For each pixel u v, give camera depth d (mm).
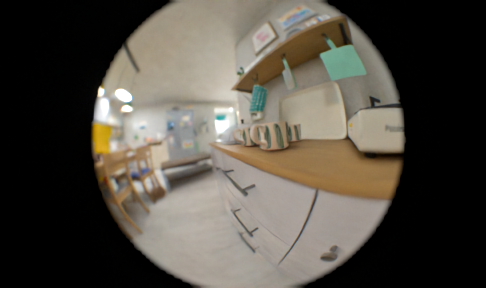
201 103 3157
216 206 857
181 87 1819
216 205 875
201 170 1669
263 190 173
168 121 1953
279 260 108
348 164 65
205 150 3286
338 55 103
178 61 934
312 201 83
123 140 1161
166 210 570
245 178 236
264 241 182
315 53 235
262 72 474
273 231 147
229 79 2037
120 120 958
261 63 386
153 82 1080
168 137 1966
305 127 398
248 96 843
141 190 680
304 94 394
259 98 454
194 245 285
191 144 2374
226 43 884
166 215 496
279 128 206
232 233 491
